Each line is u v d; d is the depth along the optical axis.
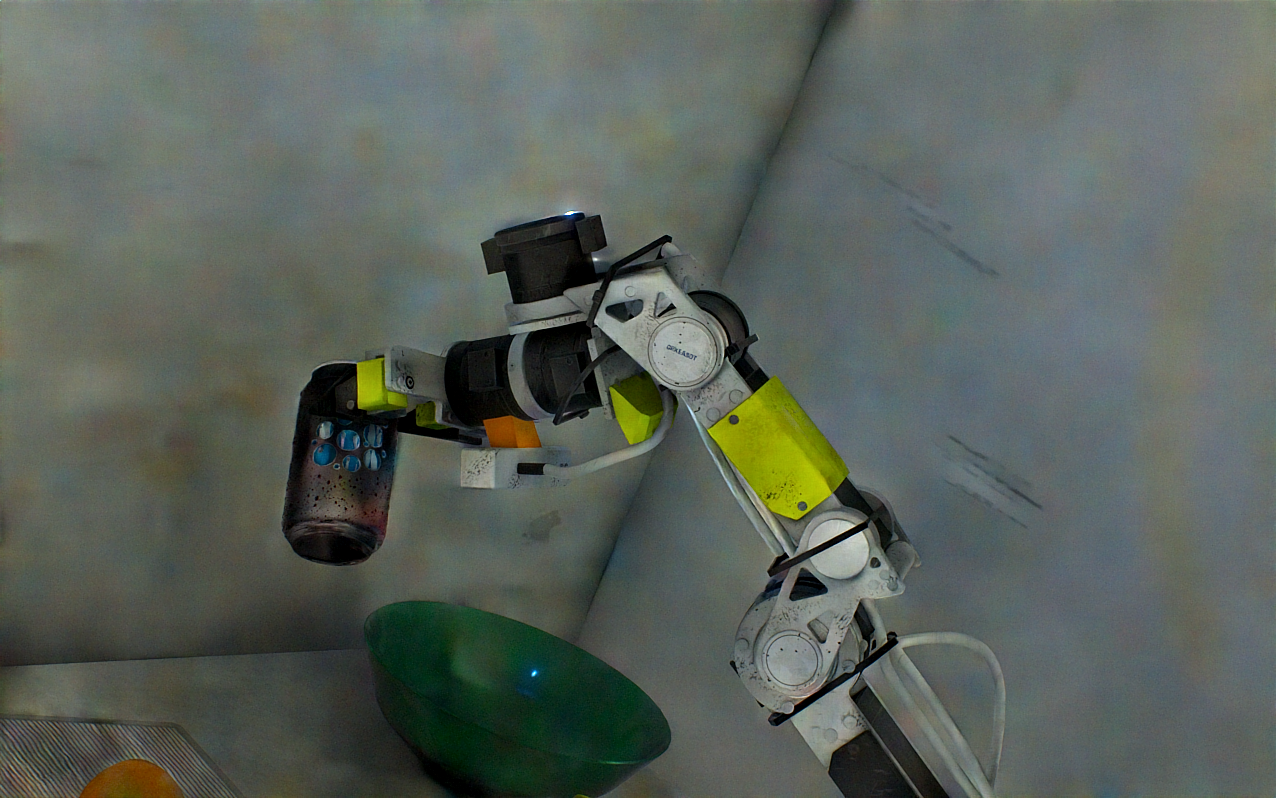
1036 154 2.255
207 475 2.099
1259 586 2.130
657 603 2.461
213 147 1.963
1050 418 2.239
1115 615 2.200
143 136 1.915
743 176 2.390
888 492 2.325
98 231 1.924
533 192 2.214
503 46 2.119
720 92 2.321
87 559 2.051
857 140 2.356
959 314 2.291
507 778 2.034
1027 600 2.245
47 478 1.990
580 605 2.494
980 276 2.281
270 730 2.070
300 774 2.021
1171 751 2.168
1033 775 2.237
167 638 2.145
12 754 1.881
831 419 2.361
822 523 1.807
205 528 2.122
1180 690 2.165
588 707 2.201
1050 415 2.239
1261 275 2.138
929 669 2.296
